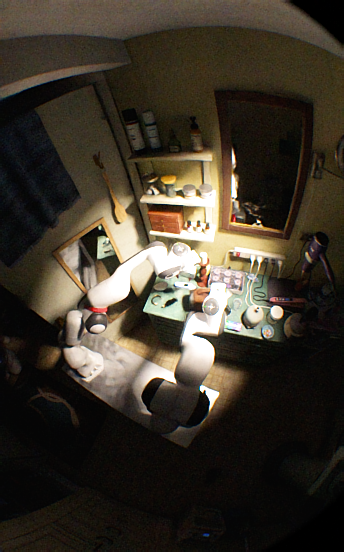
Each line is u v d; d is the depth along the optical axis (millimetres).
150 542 346
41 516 475
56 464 1317
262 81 344
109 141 862
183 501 798
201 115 599
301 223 707
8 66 198
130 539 387
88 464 1278
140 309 1918
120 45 417
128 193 1104
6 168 693
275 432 923
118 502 912
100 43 345
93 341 1435
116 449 1336
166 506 802
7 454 1064
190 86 512
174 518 671
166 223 1040
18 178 715
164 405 473
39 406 1787
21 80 237
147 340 1947
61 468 1280
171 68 474
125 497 964
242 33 207
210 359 531
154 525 582
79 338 964
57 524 440
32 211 875
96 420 1563
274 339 851
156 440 1303
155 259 858
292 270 954
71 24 193
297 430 810
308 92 248
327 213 563
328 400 789
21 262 997
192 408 440
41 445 1486
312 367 1094
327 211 557
